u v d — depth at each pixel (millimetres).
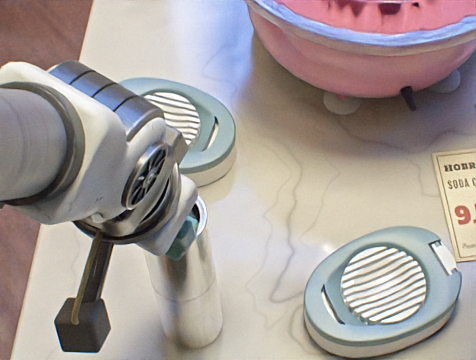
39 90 457
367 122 1000
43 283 923
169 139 636
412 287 874
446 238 934
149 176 529
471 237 932
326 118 1003
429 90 1017
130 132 507
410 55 927
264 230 944
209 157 943
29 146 418
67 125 454
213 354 885
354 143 988
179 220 639
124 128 490
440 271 878
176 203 623
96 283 612
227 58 1044
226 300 910
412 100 958
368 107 1008
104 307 613
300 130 997
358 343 851
